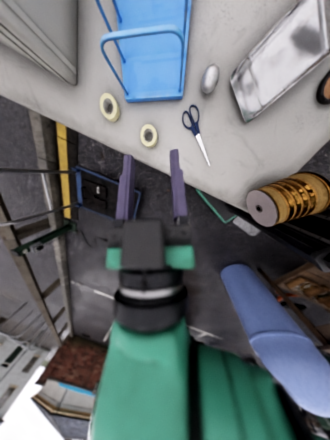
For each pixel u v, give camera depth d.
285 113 0.273
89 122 0.341
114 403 0.060
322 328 0.856
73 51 0.263
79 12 0.243
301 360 0.711
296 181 0.265
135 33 0.161
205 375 0.063
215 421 0.050
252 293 1.121
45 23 0.209
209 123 0.303
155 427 0.051
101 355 5.104
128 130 0.337
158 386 0.058
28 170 0.665
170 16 0.219
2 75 0.315
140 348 0.062
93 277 2.210
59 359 4.559
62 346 4.775
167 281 0.073
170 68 0.252
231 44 0.235
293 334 0.810
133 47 0.245
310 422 3.075
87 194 1.097
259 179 0.352
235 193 0.383
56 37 0.229
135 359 0.067
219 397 0.055
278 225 0.457
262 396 0.057
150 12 0.220
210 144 0.325
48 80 0.306
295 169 0.326
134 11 0.222
